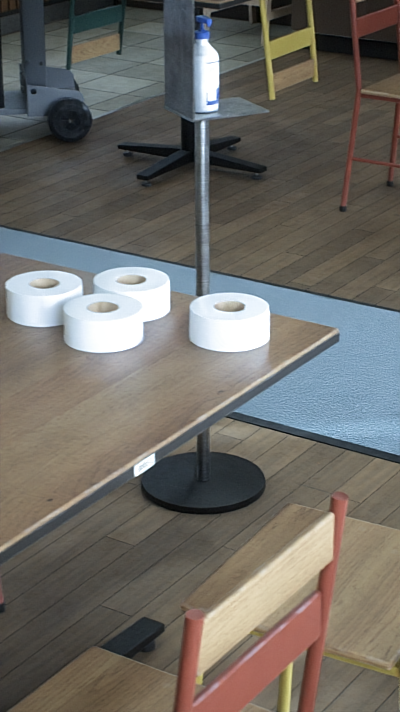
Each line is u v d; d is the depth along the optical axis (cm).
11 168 647.5
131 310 275.7
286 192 615.6
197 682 259.4
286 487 390.2
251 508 380.4
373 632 245.9
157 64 822.5
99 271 531.8
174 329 282.8
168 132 698.3
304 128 703.6
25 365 268.1
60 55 843.3
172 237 566.2
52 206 600.3
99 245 558.5
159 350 273.9
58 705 228.7
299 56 838.7
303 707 219.6
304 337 279.1
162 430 244.6
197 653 180.8
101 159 659.2
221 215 589.4
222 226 577.5
